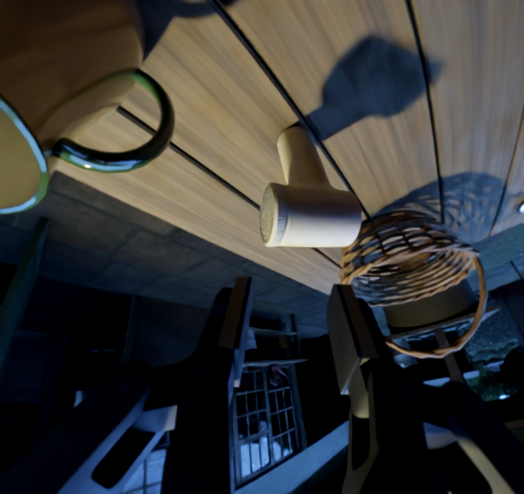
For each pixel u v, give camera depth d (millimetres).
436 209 425
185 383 53
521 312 4624
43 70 75
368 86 218
